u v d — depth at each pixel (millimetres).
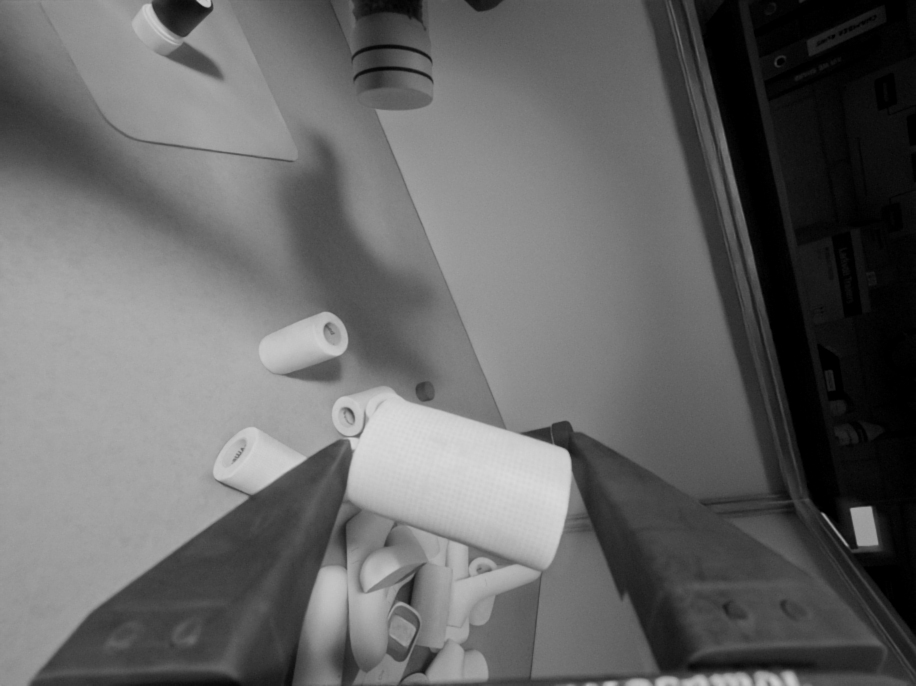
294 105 541
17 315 231
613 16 629
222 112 415
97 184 290
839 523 1256
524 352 860
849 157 1085
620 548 102
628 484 116
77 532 227
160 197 330
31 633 202
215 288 352
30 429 222
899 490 1336
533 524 125
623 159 689
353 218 594
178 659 71
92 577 228
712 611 77
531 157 730
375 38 202
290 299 430
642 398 818
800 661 73
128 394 269
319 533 112
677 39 599
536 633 749
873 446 1313
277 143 481
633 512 104
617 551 104
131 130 321
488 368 898
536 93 694
